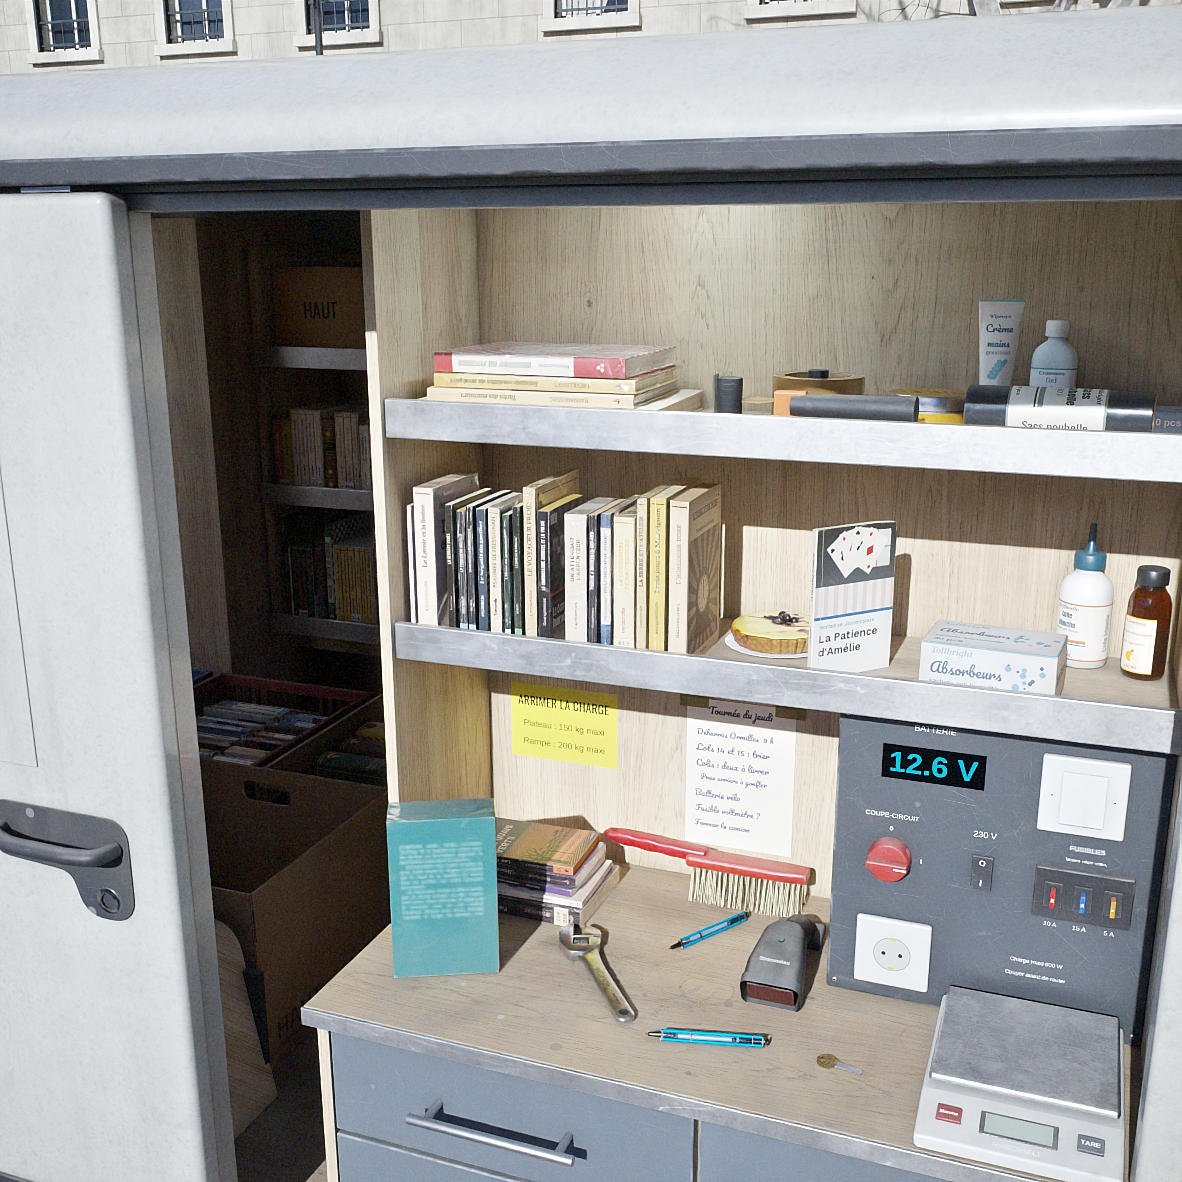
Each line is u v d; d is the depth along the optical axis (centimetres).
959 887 144.8
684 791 178.4
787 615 157.4
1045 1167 121.7
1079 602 147.0
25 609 137.7
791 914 169.1
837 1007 149.7
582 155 103.4
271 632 319.4
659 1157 139.8
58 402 129.1
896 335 153.1
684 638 147.6
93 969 147.8
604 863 176.4
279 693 325.1
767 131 103.0
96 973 147.8
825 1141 129.2
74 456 130.1
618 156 102.4
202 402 289.7
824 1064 139.0
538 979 155.5
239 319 296.0
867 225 151.2
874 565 145.5
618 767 181.2
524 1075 140.7
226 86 125.9
